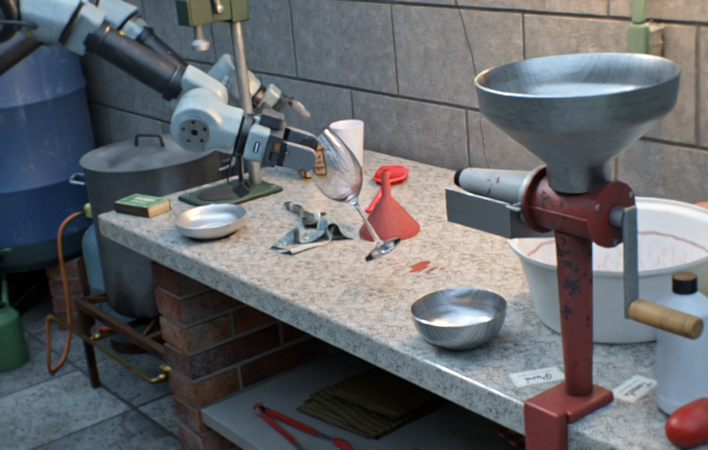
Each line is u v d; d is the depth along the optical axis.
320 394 2.550
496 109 1.270
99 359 3.691
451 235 2.123
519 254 1.634
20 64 3.605
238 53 2.442
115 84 3.875
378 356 1.715
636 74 1.388
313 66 2.882
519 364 1.579
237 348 2.584
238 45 2.437
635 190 2.131
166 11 3.438
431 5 2.460
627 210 1.297
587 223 1.308
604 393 1.442
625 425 1.391
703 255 1.718
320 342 2.734
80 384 3.524
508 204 1.390
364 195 2.422
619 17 2.056
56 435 3.215
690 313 1.344
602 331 1.601
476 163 2.476
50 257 3.802
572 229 1.344
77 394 3.458
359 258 2.051
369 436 2.347
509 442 2.268
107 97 3.957
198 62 3.368
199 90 1.816
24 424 3.298
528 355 1.604
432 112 2.549
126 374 3.559
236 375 2.595
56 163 3.743
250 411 2.521
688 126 1.993
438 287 1.881
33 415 3.348
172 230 2.315
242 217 2.228
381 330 1.735
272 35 2.997
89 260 3.610
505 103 1.252
